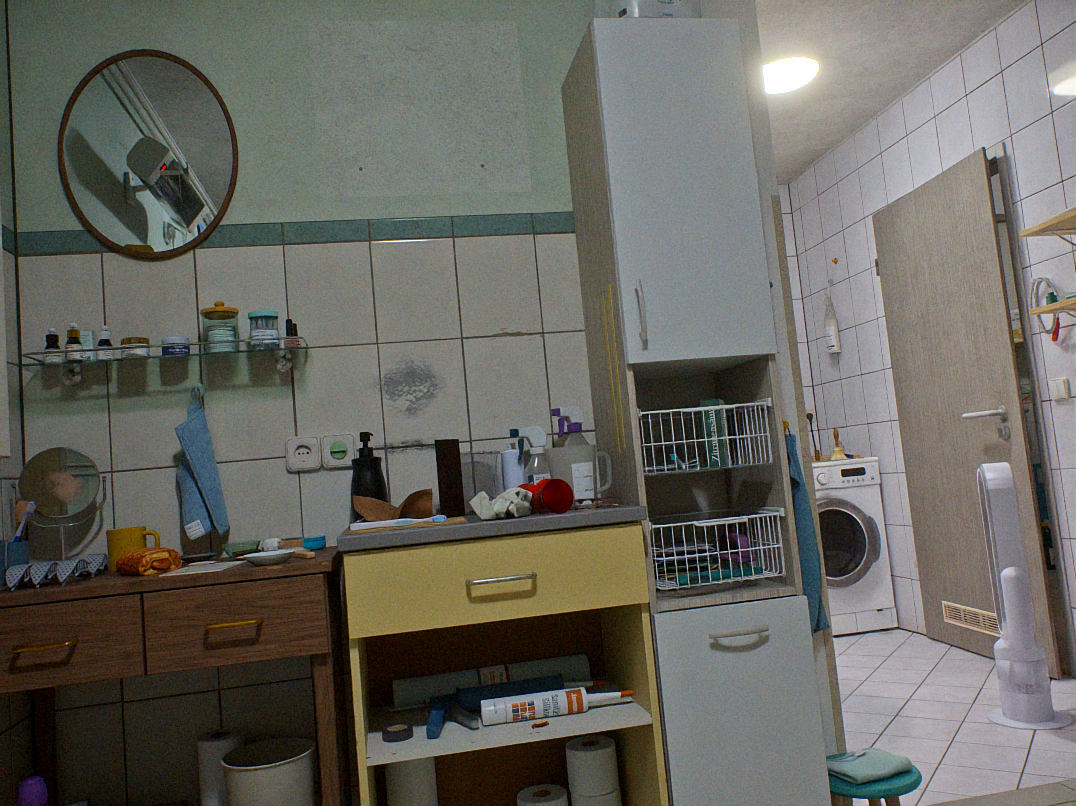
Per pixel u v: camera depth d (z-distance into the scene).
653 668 1.699
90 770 1.842
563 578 1.669
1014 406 3.192
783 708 1.761
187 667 1.528
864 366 4.312
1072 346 3.010
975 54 3.372
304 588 1.576
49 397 1.906
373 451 2.014
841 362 4.523
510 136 2.151
